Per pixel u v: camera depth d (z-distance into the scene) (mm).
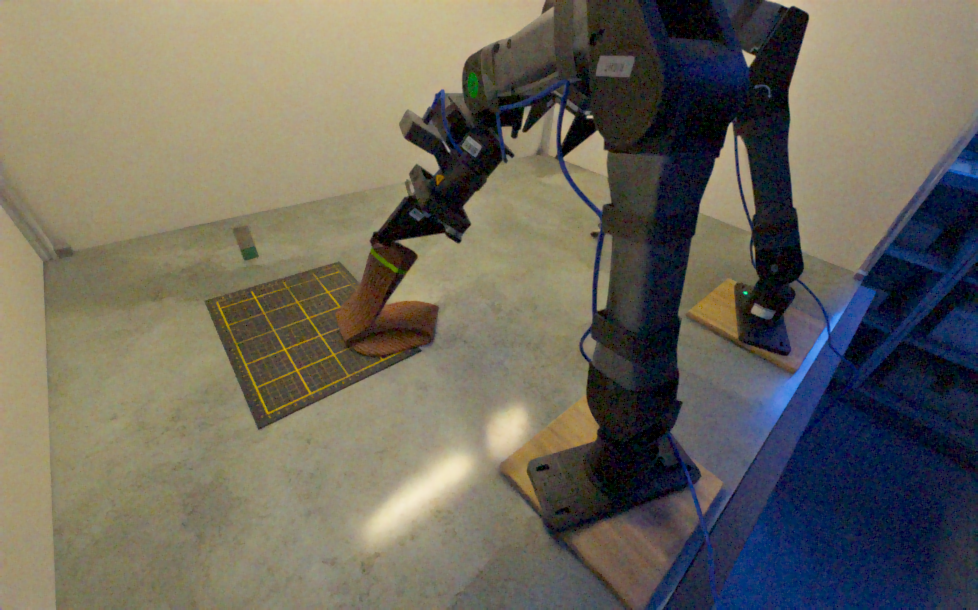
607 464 390
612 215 302
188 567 345
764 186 575
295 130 852
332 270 723
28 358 465
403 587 347
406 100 988
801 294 799
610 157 285
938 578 1074
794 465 1318
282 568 350
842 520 1181
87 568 338
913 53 717
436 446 459
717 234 997
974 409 1327
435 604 339
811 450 1372
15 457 356
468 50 1036
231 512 383
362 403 498
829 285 838
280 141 843
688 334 665
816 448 1381
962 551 1137
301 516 386
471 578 356
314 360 545
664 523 398
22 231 638
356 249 792
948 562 1110
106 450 422
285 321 603
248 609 326
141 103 673
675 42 232
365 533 379
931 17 687
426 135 451
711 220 1067
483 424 488
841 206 871
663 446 459
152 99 680
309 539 370
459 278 741
